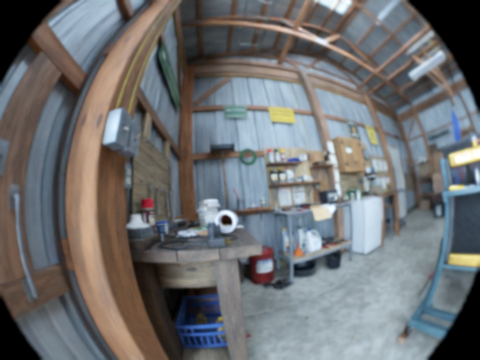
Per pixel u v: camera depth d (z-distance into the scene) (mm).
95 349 163
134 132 366
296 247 1770
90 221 239
